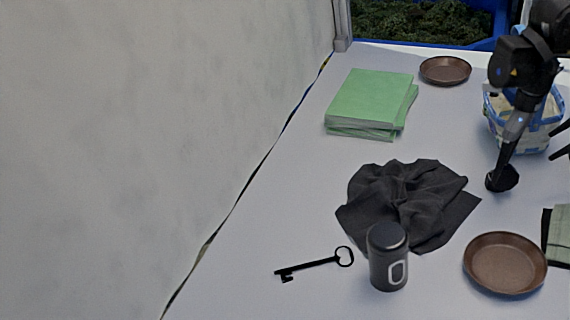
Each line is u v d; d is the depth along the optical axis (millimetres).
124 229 662
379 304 774
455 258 839
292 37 1106
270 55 1013
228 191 915
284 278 810
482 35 2277
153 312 746
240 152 951
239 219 919
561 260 816
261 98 992
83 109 565
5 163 487
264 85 995
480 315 755
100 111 587
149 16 643
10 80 487
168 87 702
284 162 1039
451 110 1167
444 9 2389
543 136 980
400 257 728
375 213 910
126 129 633
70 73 543
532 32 702
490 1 2562
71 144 557
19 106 494
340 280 810
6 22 487
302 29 1158
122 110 623
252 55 928
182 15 710
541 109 903
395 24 2186
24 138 499
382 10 2549
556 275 808
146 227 705
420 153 1052
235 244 874
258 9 931
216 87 829
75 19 544
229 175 915
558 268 818
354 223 903
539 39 686
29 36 503
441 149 1060
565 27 674
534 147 1007
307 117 1160
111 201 630
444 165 1018
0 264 504
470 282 801
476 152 1049
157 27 659
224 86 857
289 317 761
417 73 1297
